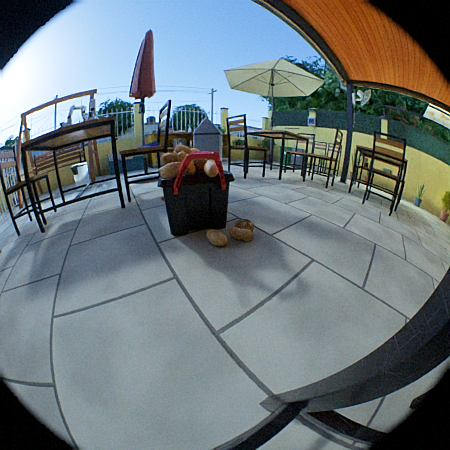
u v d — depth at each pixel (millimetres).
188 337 332
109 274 501
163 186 611
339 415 53
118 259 584
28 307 242
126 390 177
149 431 99
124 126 9166
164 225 865
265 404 150
